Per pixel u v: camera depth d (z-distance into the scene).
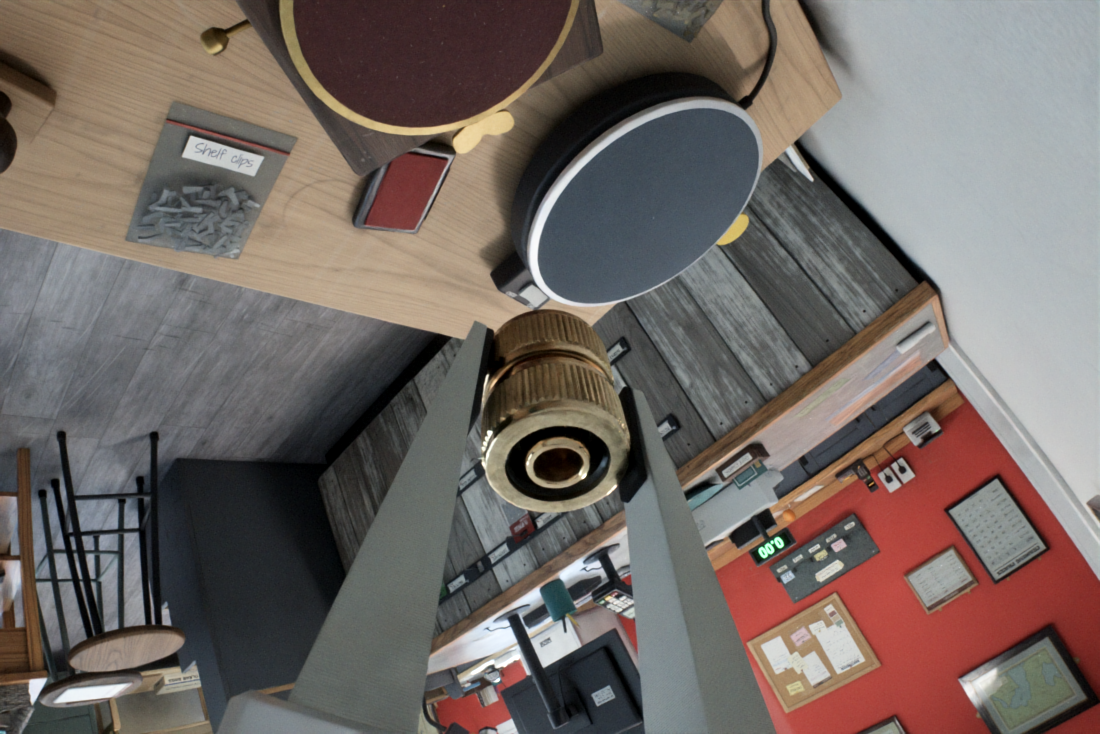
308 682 0.055
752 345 1.381
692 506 1.559
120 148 0.319
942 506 2.838
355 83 0.256
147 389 1.650
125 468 1.872
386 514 0.079
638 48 0.439
